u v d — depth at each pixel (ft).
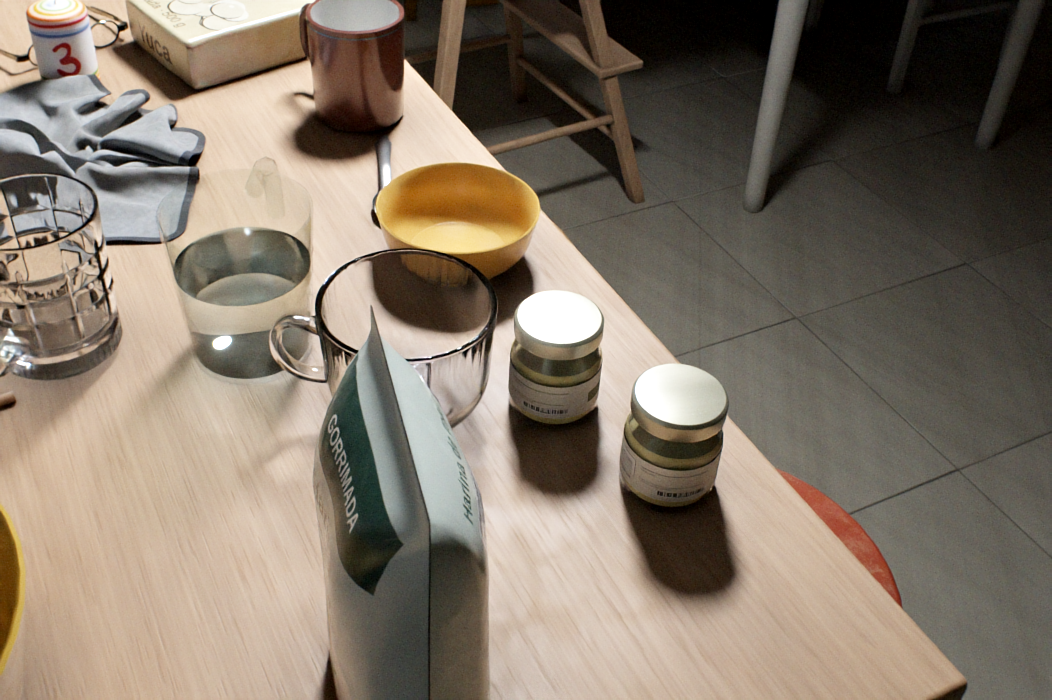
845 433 6.734
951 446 6.692
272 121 3.335
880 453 6.620
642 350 2.625
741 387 7.002
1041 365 7.287
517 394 2.395
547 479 2.306
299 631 2.006
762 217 8.440
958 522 6.243
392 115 3.308
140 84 3.467
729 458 2.374
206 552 2.128
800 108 9.737
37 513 2.181
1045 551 6.121
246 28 3.440
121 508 2.200
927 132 9.517
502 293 2.763
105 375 2.482
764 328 7.459
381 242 2.901
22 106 3.298
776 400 6.926
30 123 3.113
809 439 6.682
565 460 2.349
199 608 2.033
